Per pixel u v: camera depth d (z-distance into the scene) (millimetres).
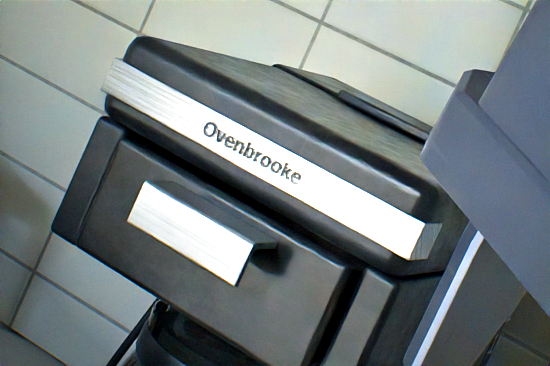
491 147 317
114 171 651
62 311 1029
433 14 939
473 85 338
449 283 342
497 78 323
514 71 318
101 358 1011
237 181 625
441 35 935
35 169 1054
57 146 1049
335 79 888
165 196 607
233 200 623
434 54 935
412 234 583
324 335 598
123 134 662
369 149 608
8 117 1070
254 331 607
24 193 1056
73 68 1052
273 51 985
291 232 609
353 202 597
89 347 1016
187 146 638
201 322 620
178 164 708
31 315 1040
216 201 625
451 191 327
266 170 617
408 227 584
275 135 619
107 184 652
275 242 606
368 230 592
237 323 611
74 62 1052
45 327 1033
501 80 321
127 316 1006
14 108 1069
